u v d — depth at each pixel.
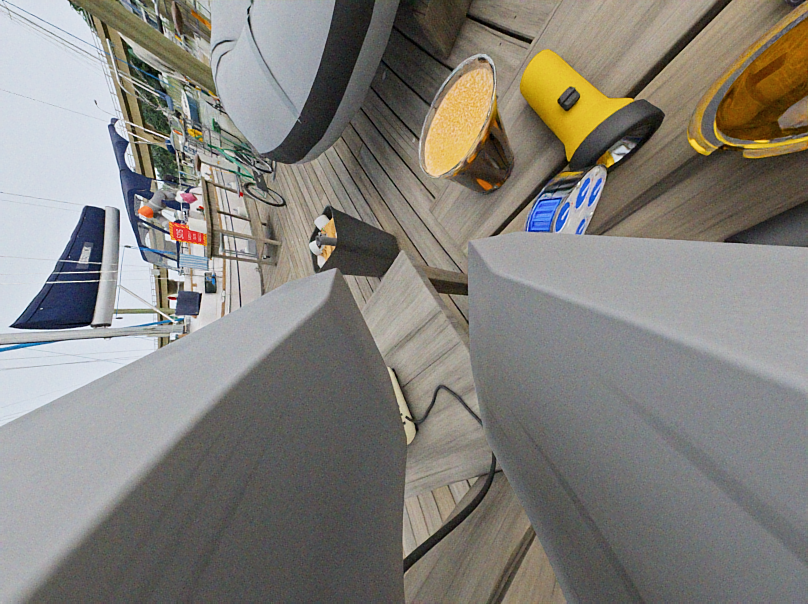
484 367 0.053
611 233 0.237
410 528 1.363
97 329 5.146
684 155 0.214
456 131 0.253
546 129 0.284
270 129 1.212
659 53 0.232
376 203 1.723
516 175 0.304
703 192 0.206
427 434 0.464
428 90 1.328
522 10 0.982
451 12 1.135
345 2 0.897
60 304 5.130
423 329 0.477
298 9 0.915
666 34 0.231
